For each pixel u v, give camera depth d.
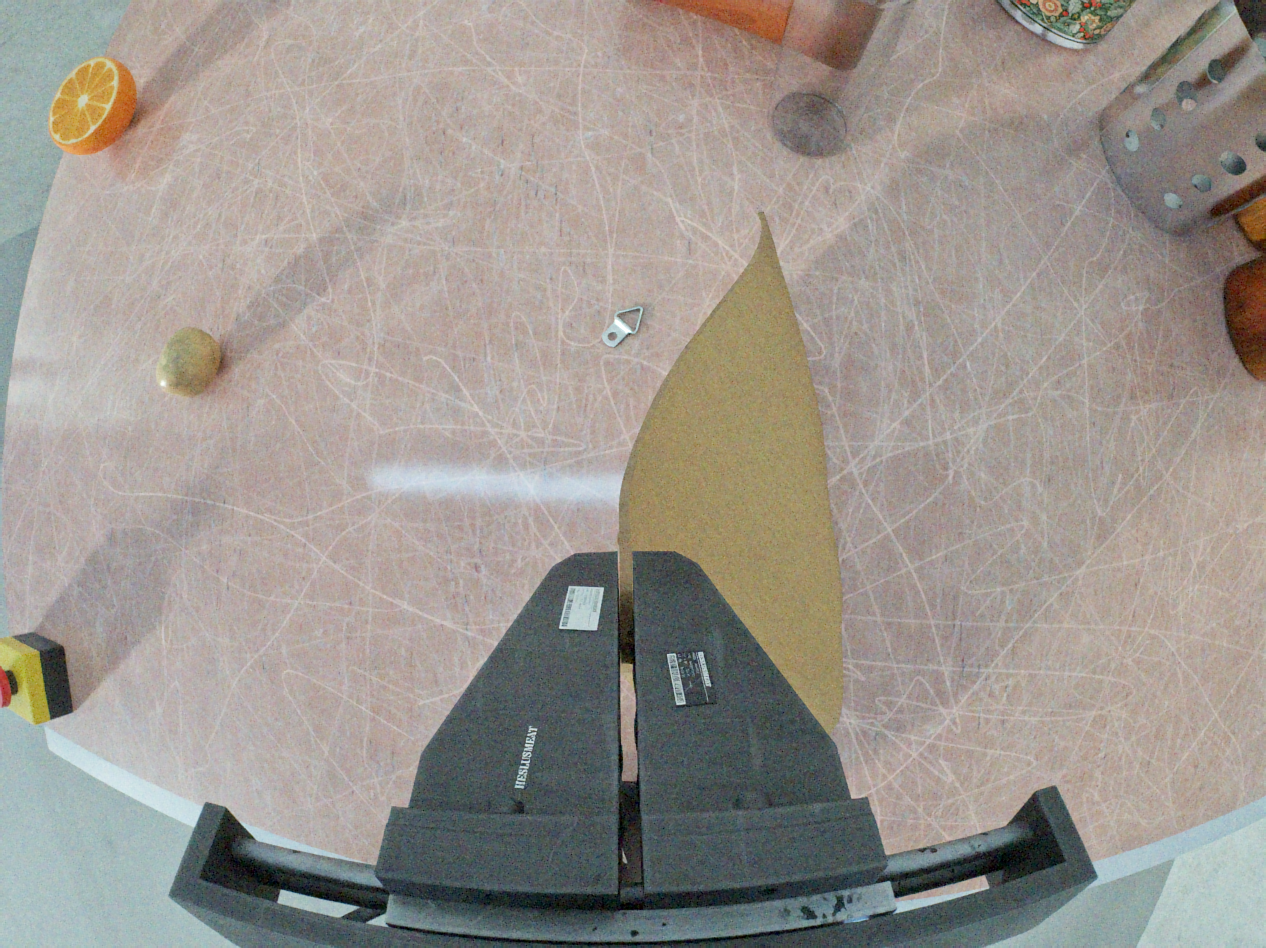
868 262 0.336
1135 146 0.315
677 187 0.345
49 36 0.527
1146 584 0.315
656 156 0.347
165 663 0.360
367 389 0.354
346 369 0.355
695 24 0.349
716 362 0.236
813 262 0.338
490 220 0.352
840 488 0.333
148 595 0.362
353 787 0.346
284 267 0.362
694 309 0.342
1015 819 0.083
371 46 0.366
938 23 0.338
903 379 0.333
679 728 0.099
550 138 0.352
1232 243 0.315
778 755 0.093
